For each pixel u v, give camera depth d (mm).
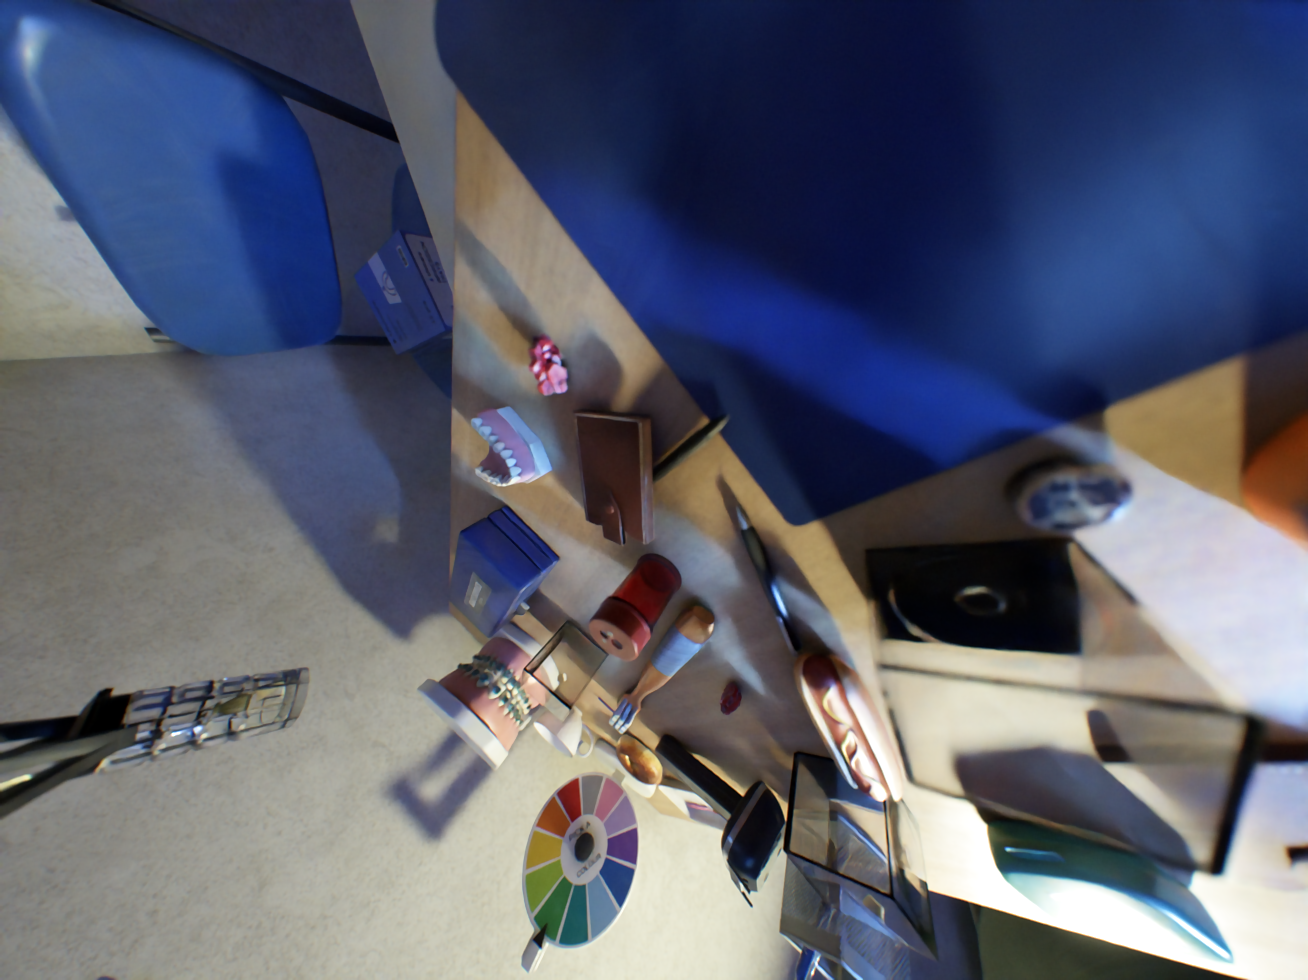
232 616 566
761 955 654
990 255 100
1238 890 165
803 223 117
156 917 391
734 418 167
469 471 344
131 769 438
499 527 322
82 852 392
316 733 536
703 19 104
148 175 357
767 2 97
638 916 599
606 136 133
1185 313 89
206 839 436
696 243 136
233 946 404
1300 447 87
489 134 158
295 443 782
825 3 92
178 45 324
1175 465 105
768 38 100
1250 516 102
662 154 127
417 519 820
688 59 111
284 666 562
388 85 252
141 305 424
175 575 561
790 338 137
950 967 827
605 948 556
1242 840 143
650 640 336
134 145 338
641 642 208
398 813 530
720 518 208
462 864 532
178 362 758
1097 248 90
